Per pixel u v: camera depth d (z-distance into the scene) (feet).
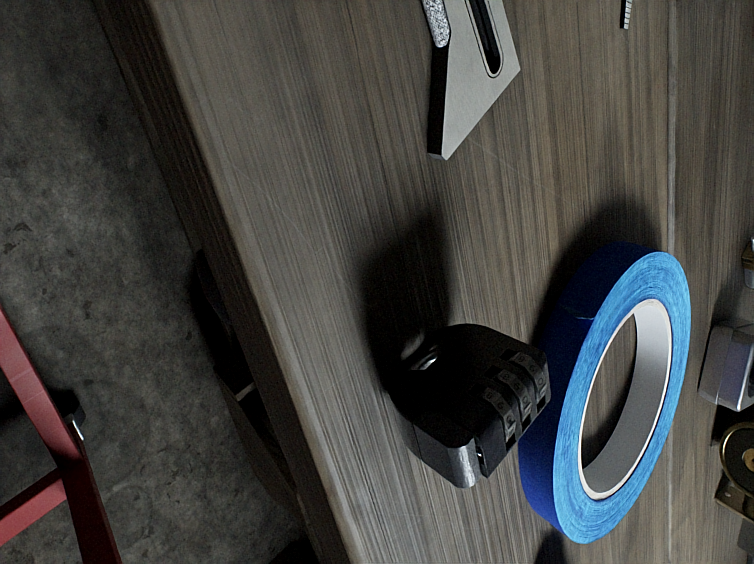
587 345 0.715
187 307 3.474
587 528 0.836
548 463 0.734
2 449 2.992
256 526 4.179
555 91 0.660
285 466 2.537
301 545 4.507
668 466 1.192
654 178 0.860
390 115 0.516
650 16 0.755
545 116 0.658
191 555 3.878
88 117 2.909
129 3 0.410
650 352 0.921
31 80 2.722
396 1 0.493
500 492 0.774
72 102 2.849
